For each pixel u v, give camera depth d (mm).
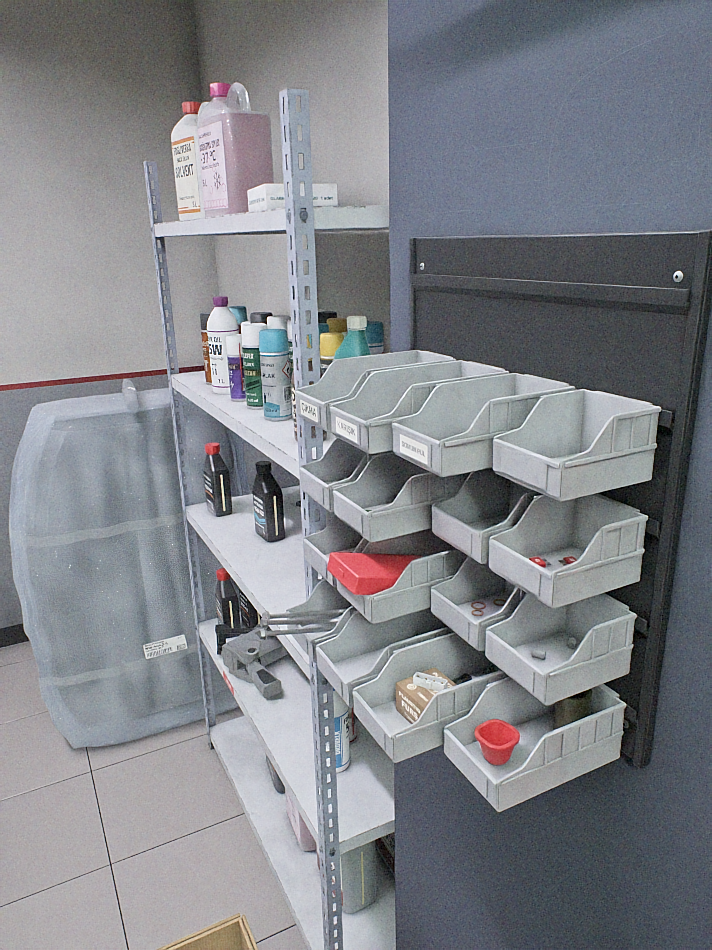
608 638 754
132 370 3267
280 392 1603
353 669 1001
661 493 717
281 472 2970
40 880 2129
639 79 675
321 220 1168
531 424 752
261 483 2030
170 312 2173
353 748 1873
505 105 843
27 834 2295
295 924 1971
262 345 1576
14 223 2900
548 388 822
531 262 830
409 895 1504
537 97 795
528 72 802
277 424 1589
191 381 2103
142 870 2150
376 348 1672
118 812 2370
